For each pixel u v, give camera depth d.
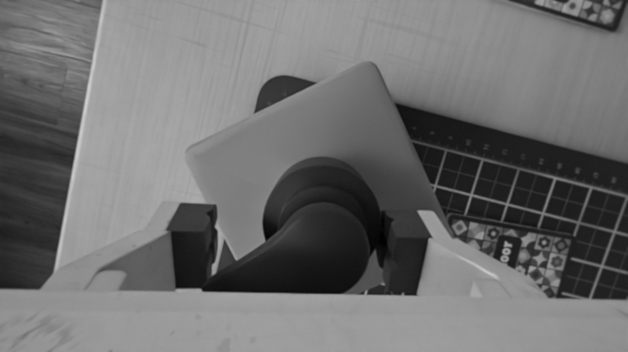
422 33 0.261
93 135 0.272
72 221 0.280
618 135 0.269
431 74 0.265
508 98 0.266
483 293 0.081
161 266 0.096
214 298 0.065
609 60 0.263
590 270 0.278
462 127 0.266
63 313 0.059
